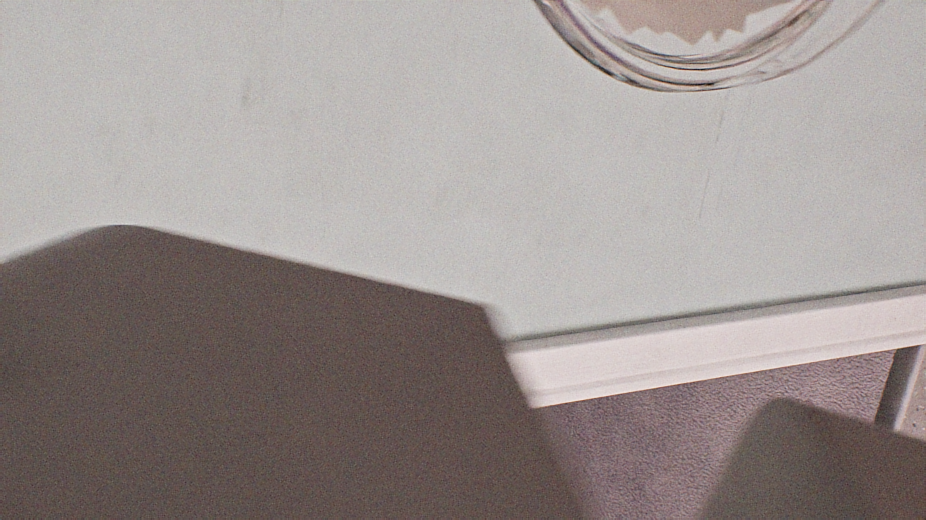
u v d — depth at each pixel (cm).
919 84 144.1
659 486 219.2
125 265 5.3
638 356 139.1
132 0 102.3
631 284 137.1
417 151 119.1
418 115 117.6
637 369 139.8
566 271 132.5
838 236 148.0
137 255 5.4
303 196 115.7
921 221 153.1
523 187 125.9
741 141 136.0
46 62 101.2
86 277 5.1
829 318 150.0
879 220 149.9
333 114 113.8
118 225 5.7
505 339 5.7
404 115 117.0
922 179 150.3
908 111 145.0
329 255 119.3
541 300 132.5
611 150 128.9
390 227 121.0
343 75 112.8
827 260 148.8
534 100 122.5
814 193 143.6
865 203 147.8
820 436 5.9
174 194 110.2
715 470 208.7
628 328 138.7
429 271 124.9
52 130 103.5
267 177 113.4
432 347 5.4
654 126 130.1
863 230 149.4
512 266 129.1
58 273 5.0
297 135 113.1
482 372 5.3
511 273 129.4
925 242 154.9
